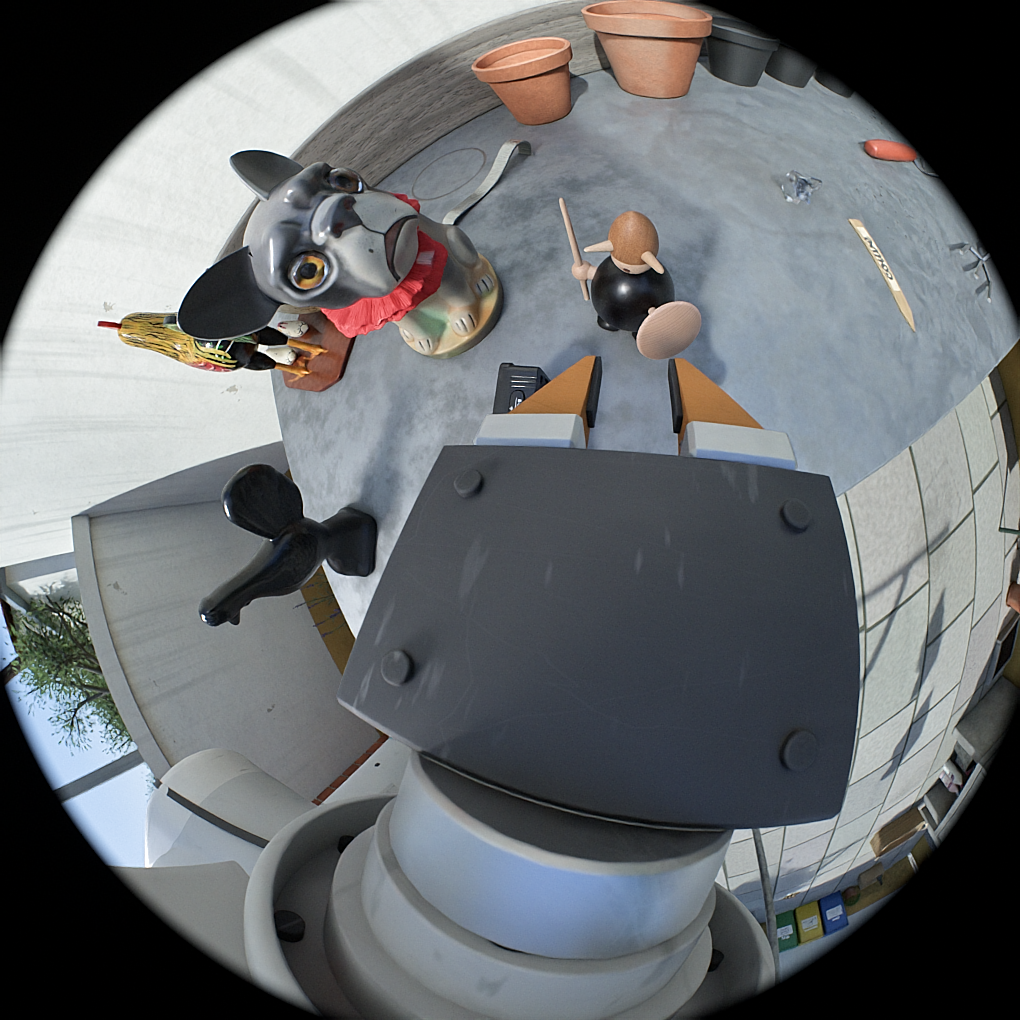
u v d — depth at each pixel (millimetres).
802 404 144
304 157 142
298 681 769
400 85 102
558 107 134
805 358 137
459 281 164
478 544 54
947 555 430
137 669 324
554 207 178
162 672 389
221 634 608
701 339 163
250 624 712
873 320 102
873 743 563
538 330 200
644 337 127
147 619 408
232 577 157
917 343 83
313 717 743
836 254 102
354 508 277
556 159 167
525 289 198
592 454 58
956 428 355
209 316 72
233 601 149
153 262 125
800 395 143
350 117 120
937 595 457
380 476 261
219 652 577
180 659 456
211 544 683
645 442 187
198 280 57
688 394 73
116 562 363
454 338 206
